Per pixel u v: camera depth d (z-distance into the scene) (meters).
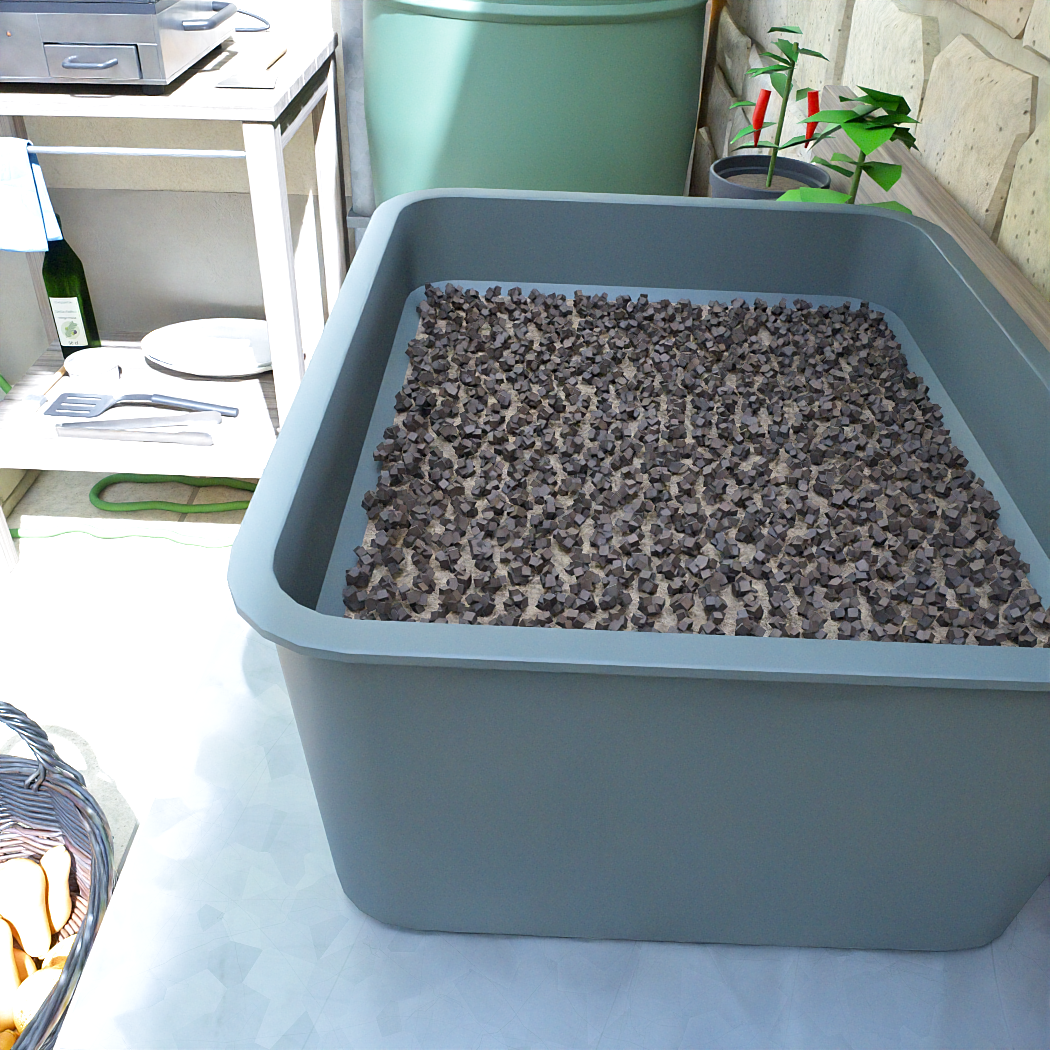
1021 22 0.573
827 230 0.505
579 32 1.171
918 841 0.298
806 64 1.015
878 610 0.323
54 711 1.500
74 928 1.205
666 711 0.264
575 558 0.340
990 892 0.315
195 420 1.680
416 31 1.211
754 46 1.337
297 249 1.874
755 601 0.324
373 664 0.256
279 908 0.350
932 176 0.649
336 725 0.275
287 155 1.772
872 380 0.460
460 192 0.505
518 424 0.411
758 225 0.505
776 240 0.509
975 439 0.413
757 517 0.365
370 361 0.411
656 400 0.423
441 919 0.336
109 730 1.475
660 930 0.335
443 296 0.508
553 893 0.323
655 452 0.400
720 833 0.298
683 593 0.324
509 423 0.411
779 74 0.754
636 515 0.359
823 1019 0.323
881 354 0.467
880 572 0.342
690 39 1.271
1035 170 0.532
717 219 0.504
